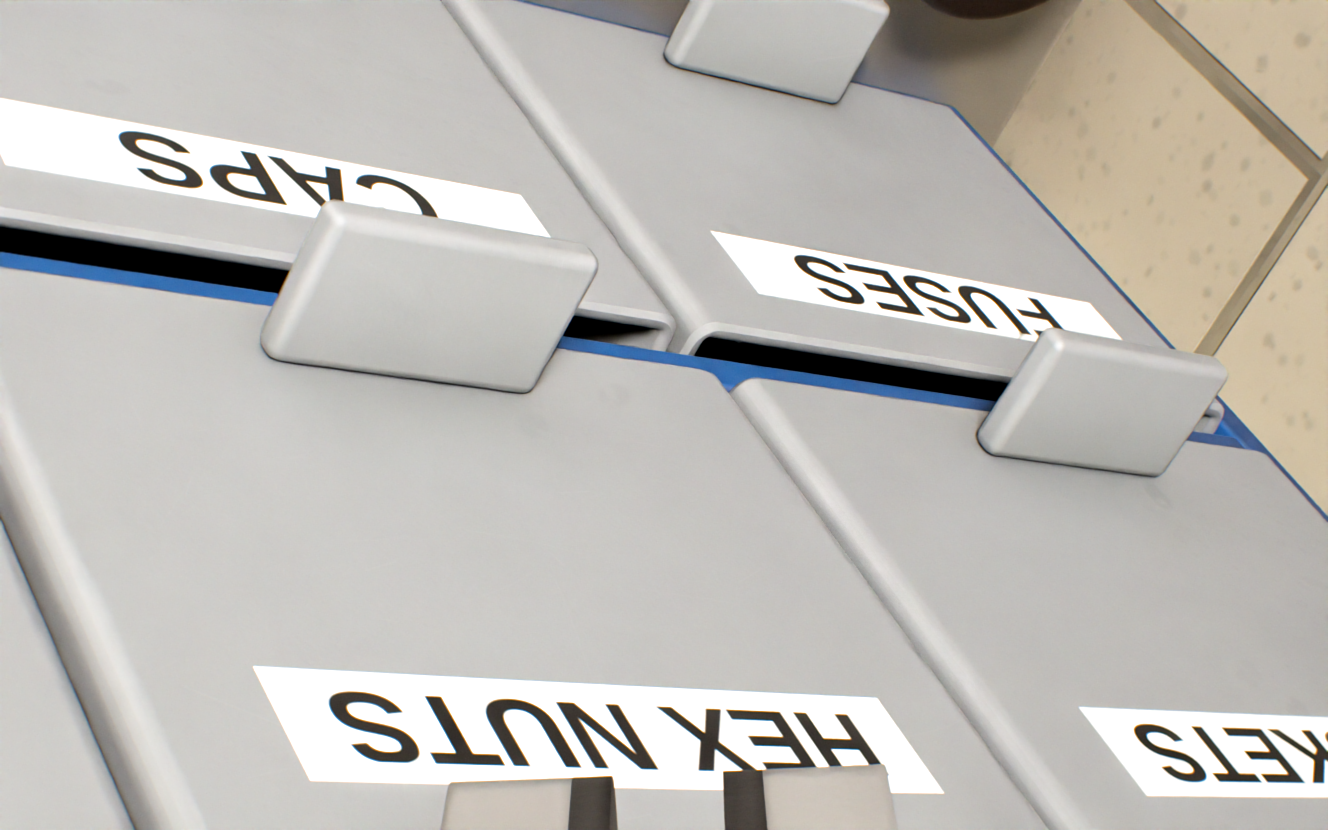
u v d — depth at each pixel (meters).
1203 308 1.210
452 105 0.455
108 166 0.379
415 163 0.430
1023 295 0.510
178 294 0.361
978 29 0.586
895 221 0.510
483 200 0.429
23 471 0.313
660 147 0.484
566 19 0.514
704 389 0.414
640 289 0.432
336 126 0.427
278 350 0.357
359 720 0.303
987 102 0.602
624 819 0.313
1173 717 0.399
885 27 0.573
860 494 0.410
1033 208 0.554
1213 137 1.215
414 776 0.300
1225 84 1.213
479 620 0.332
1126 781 0.377
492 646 0.329
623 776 0.319
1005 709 0.378
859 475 0.416
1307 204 1.170
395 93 0.448
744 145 0.505
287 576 0.320
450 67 0.468
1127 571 0.434
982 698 0.379
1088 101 1.277
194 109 0.408
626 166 0.470
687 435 0.399
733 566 0.374
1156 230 1.236
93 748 0.279
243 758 0.289
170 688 0.292
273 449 0.341
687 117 0.503
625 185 0.463
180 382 0.344
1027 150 1.305
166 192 0.383
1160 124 1.241
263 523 0.327
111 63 0.407
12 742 0.273
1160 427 0.460
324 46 0.450
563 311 0.376
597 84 0.494
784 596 0.374
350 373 0.366
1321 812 0.398
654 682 0.340
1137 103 1.253
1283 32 1.190
